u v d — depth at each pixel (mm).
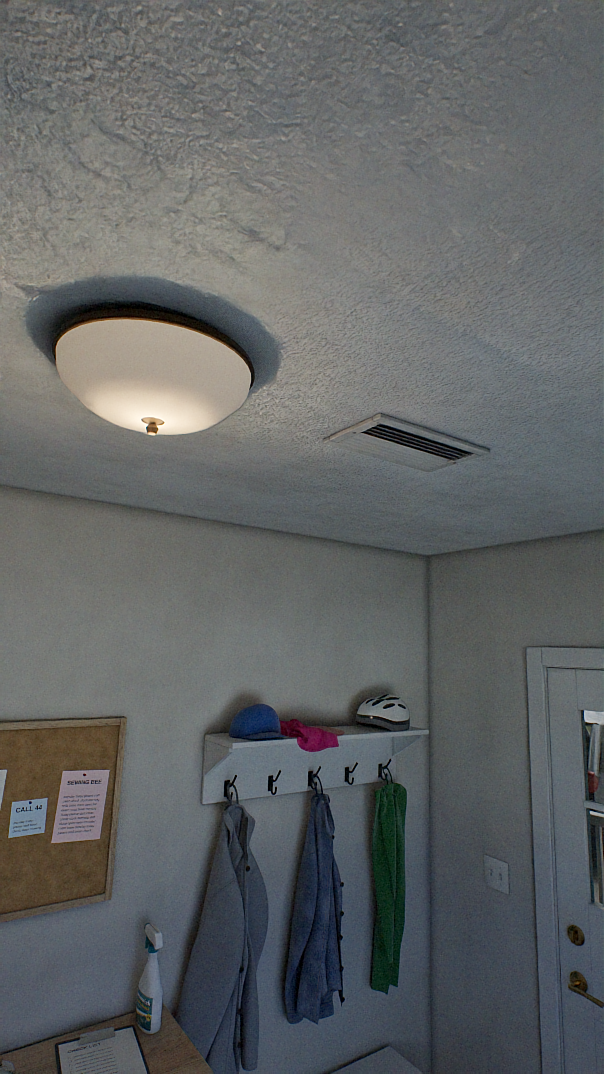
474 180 607
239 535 2346
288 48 480
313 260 740
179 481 1757
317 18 456
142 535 2117
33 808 1786
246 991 1963
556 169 590
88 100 532
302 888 2182
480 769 2522
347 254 727
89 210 667
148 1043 1726
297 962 2119
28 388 1143
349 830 2454
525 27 458
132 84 515
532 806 2283
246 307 847
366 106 529
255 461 1545
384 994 2442
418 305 828
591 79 497
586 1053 2021
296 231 690
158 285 802
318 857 2205
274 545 2434
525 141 559
